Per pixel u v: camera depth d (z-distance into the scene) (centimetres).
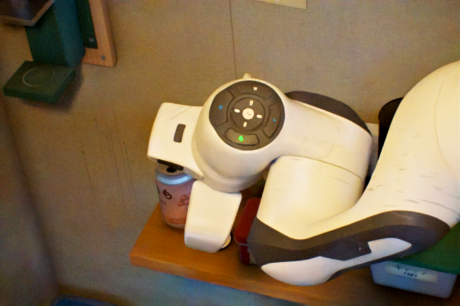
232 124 88.7
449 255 137.5
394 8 149.6
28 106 193.2
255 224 93.5
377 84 160.1
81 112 189.1
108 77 180.4
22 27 179.6
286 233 90.0
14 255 209.0
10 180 202.1
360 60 158.1
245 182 100.3
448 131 69.8
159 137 103.0
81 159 198.2
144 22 168.7
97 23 169.6
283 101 89.5
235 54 166.3
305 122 90.8
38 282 221.7
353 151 93.0
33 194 211.3
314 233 86.3
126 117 185.6
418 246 79.3
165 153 102.4
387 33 153.0
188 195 153.1
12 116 196.9
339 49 158.2
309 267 89.6
